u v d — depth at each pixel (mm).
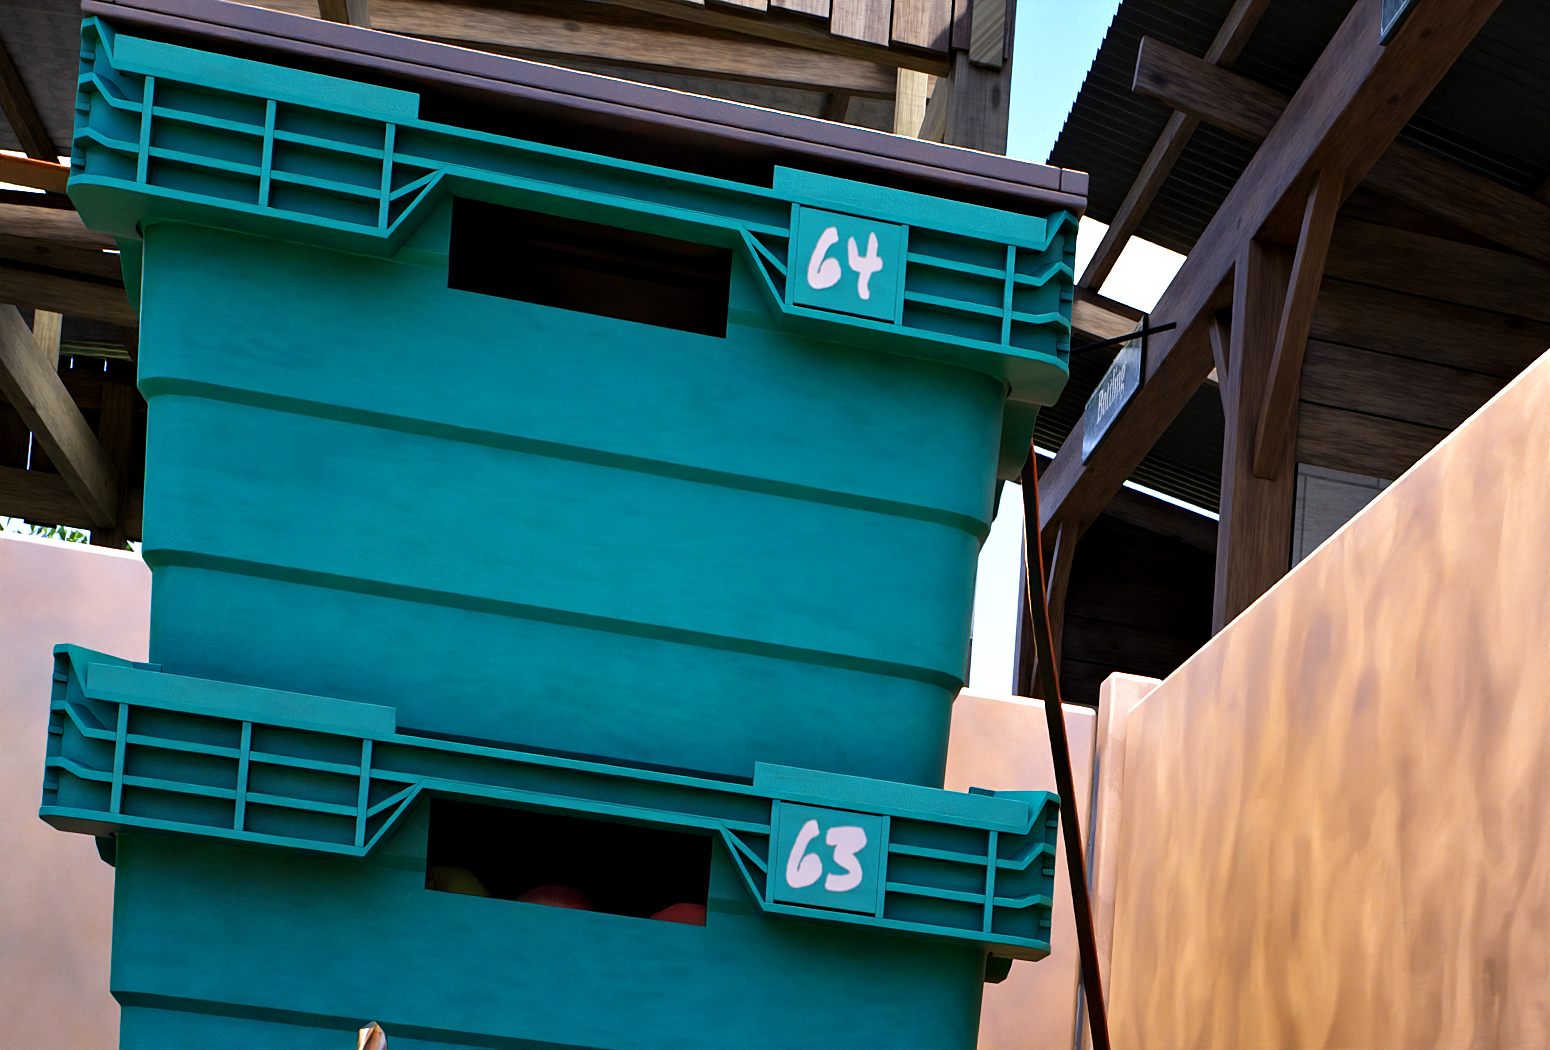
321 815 983
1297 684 1334
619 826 1103
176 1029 988
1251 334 7338
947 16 5213
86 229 8254
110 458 9951
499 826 1258
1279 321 7362
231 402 999
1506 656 1028
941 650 1065
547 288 1210
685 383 1035
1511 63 7028
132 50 968
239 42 978
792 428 1045
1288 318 7061
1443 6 5901
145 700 961
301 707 975
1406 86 6314
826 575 1052
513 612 1026
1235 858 1435
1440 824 1092
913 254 1035
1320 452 7397
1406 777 1143
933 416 1058
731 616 1043
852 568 1054
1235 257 7520
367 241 992
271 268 1000
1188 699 1580
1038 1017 1757
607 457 1030
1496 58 7061
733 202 1026
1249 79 7307
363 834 979
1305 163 6816
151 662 1006
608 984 1023
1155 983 1610
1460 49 6096
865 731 1059
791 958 1041
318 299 1003
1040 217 1057
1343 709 1248
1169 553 11054
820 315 1024
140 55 968
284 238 998
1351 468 7420
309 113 988
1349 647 1246
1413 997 1110
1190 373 8513
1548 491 996
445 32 6754
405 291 1011
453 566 1018
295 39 983
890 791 1029
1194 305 8019
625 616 1033
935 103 5767
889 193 1033
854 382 1051
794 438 1045
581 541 1030
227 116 982
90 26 969
